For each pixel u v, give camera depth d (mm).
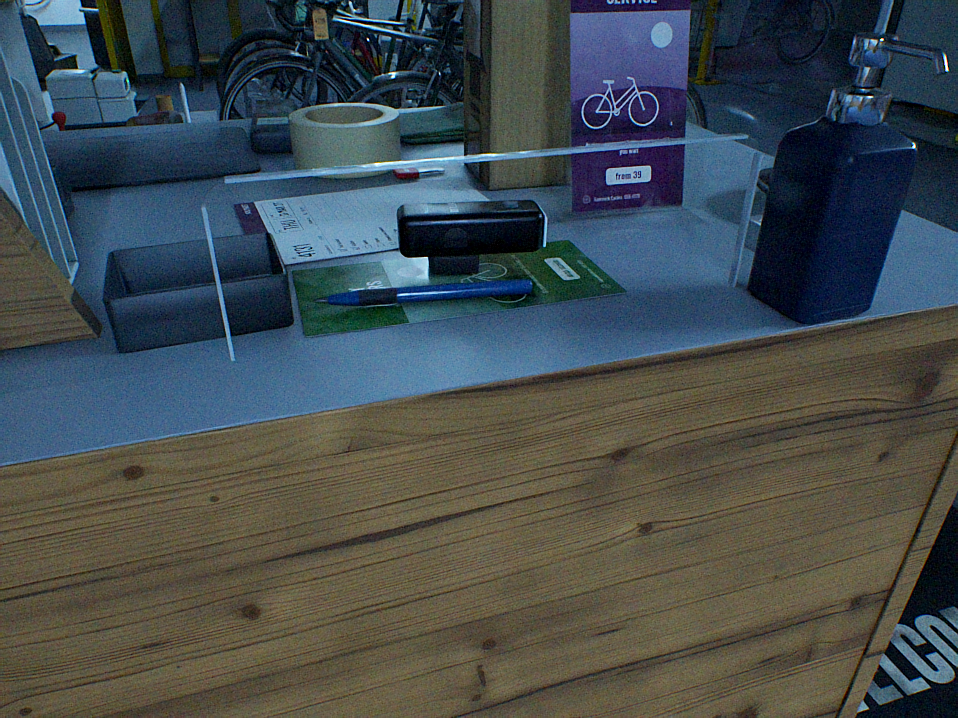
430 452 424
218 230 581
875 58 388
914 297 481
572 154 577
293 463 398
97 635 416
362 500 426
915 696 1373
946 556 1678
